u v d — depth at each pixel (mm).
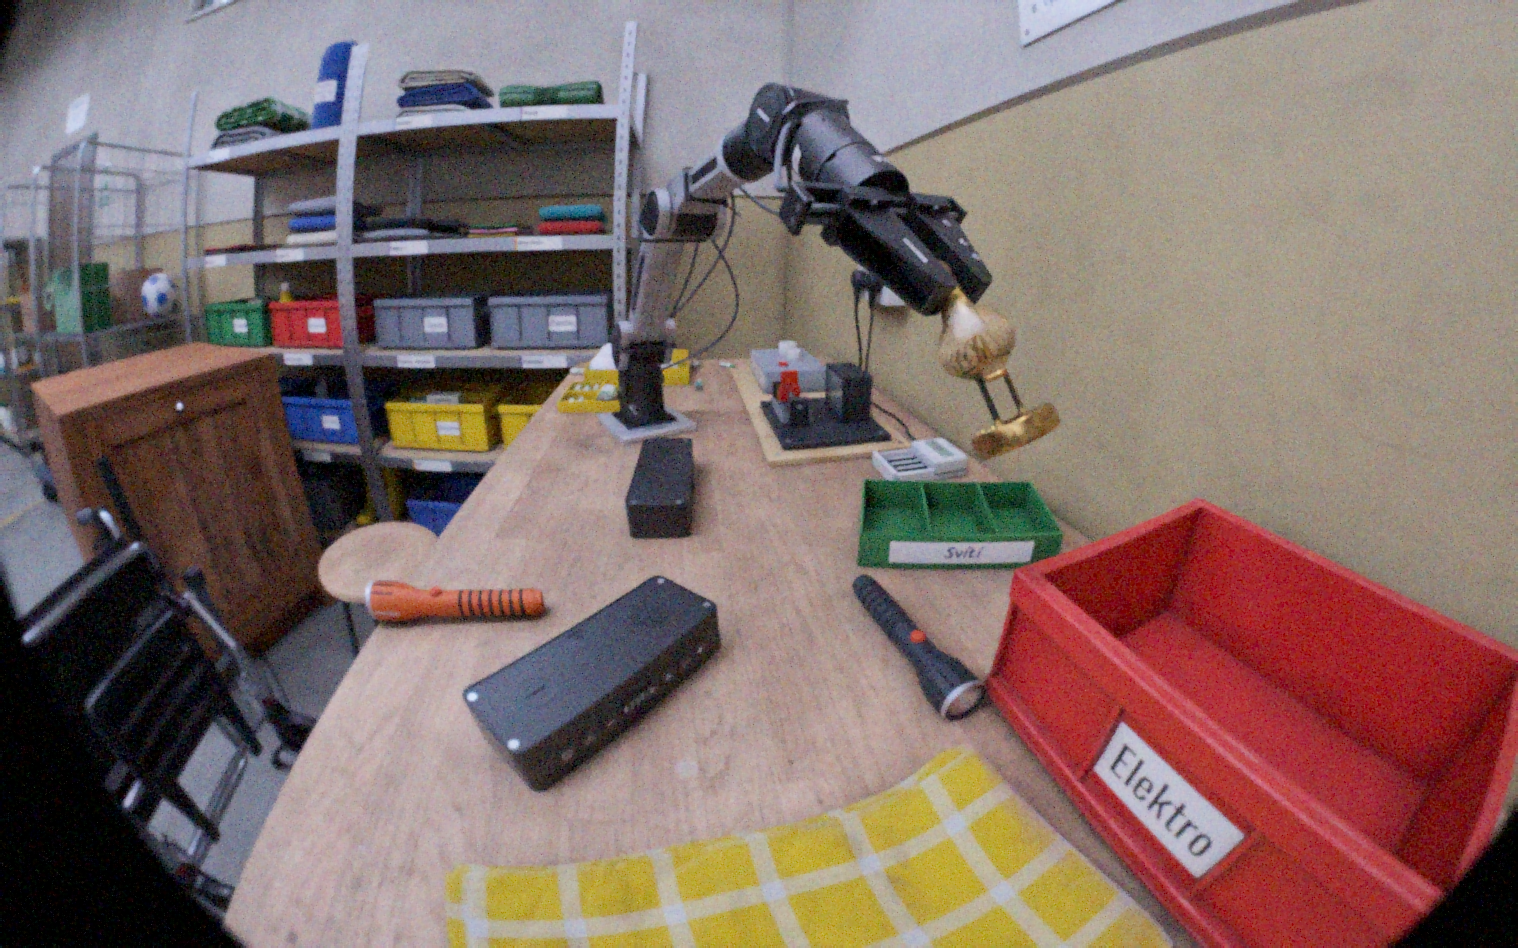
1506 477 87
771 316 2054
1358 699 123
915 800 182
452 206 1636
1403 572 145
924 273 265
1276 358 277
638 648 265
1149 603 291
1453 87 115
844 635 341
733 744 230
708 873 135
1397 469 169
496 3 1557
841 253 1330
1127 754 148
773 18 1889
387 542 755
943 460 622
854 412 782
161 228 1060
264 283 1367
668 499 476
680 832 162
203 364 691
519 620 311
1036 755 200
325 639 826
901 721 251
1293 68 236
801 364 1018
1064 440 522
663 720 243
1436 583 117
